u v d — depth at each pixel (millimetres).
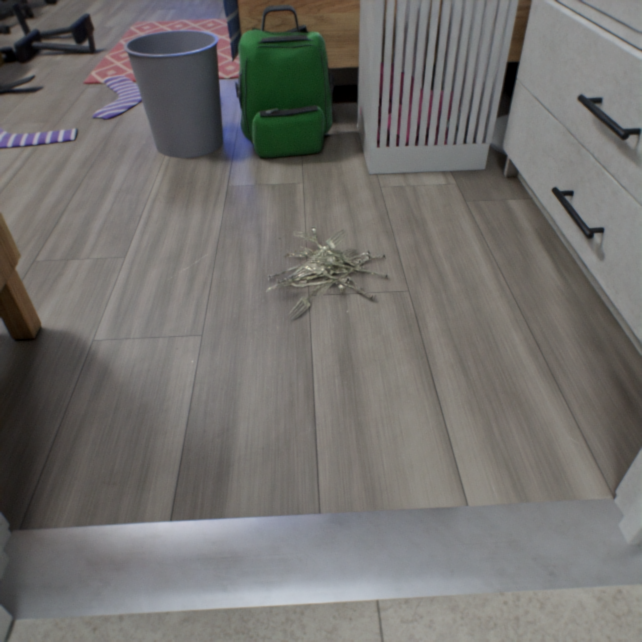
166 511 709
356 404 836
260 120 1392
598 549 653
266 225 1234
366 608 614
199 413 830
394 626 599
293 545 665
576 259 1101
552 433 787
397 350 923
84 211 1301
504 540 664
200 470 754
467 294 1031
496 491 720
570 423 800
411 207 1280
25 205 1329
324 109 1477
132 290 1064
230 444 786
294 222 1241
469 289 1043
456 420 809
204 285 1071
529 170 1192
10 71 2143
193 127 1458
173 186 1386
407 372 884
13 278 896
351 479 738
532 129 1167
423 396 845
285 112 1394
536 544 659
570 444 772
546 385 856
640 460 644
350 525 684
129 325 987
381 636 592
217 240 1192
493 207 1272
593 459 753
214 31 2510
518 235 1180
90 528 693
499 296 1025
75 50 2285
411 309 1002
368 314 994
